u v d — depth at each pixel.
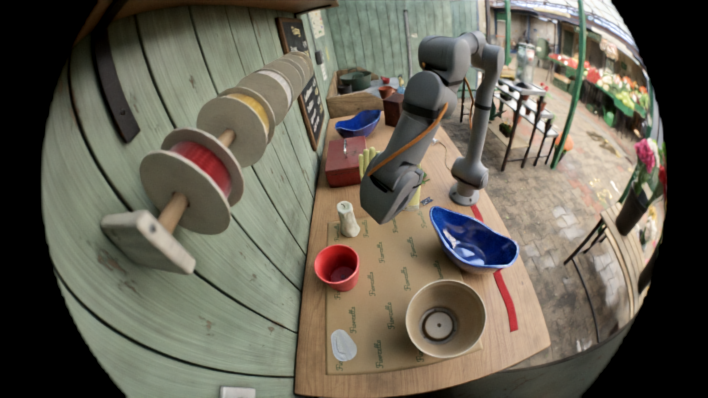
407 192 0.360
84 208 0.073
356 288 0.510
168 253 0.100
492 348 0.316
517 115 1.511
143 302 0.116
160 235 0.096
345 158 0.806
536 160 1.840
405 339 0.390
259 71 0.295
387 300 0.472
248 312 0.289
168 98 0.187
